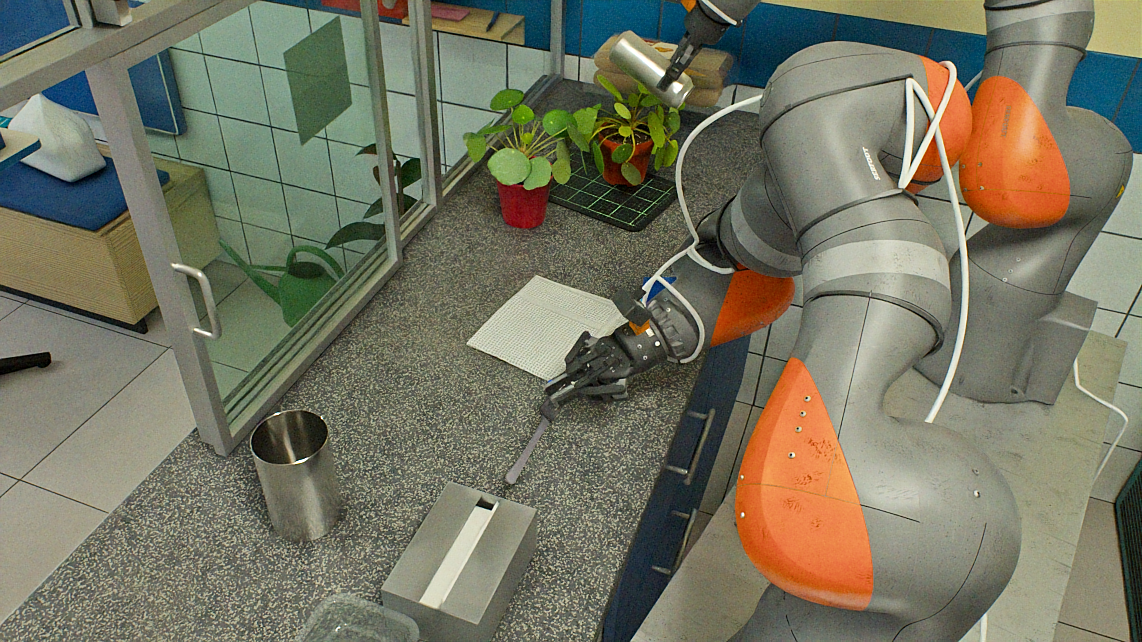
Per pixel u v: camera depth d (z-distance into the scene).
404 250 1.718
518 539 1.106
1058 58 1.238
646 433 1.355
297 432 1.190
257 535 1.193
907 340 0.809
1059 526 1.258
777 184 0.933
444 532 1.111
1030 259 1.363
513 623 1.099
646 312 1.232
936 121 0.881
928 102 0.893
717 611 1.139
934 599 0.747
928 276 0.828
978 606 0.771
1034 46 1.247
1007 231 1.403
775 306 1.256
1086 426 1.413
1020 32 1.258
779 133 0.912
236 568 1.152
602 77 1.818
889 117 0.897
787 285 1.258
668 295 1.276
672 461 1.494
